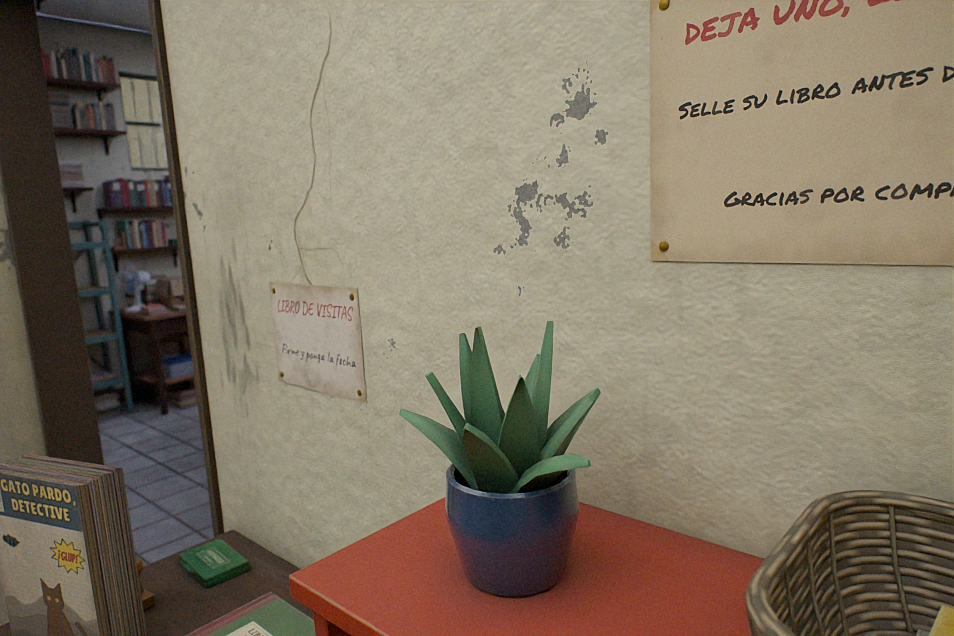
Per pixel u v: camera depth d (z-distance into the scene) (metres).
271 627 0.869
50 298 1.959
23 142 1.879
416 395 0.795
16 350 1.965
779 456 0.511
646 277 0.563
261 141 0.939
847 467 0.478
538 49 0.601
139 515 3.452
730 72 0.489
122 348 5.303
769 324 0.500
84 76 5.138
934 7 0.402
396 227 0.771
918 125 0.417
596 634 0.446
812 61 0.451
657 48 0.524
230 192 1.021
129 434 4.824
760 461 0.521
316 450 0.969
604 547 0.559
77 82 5.077
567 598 0.489
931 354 0.433
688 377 0.552
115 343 5.646
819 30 0.446
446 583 0.516
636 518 0.609
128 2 4.889
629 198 0.563
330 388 0.916
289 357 0.976
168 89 1.100
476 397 0.492
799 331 0.486
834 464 0.484
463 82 0.667
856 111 0.438
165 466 4.143
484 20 0.637
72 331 2.010
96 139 5.415
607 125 0.566
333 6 0.786
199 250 1.123
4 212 1.917
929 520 0.422
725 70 0.491
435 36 0.683
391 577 0.528
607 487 0.625
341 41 0.786
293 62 0.857
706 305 0.531
